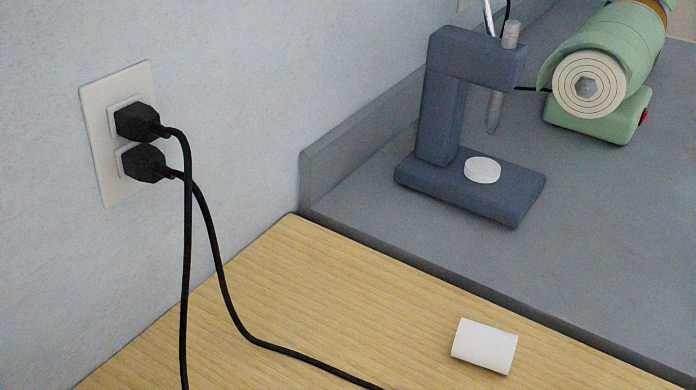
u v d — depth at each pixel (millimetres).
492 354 603
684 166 962
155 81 539
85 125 492
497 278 735
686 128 1062
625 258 777
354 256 753
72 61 462
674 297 725
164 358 616
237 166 686
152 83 530
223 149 654
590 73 869
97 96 486
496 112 789
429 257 759
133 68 507
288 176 787
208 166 643
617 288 732
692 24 1472
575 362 639
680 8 1563
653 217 850
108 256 565
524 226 818
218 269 563
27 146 455
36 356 534
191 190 499
